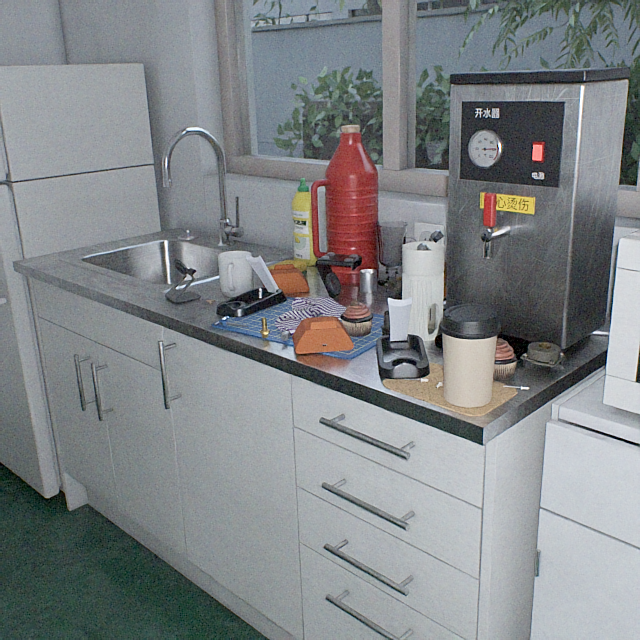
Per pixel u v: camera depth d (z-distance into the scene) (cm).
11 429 250.4
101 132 230.8
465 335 108.1
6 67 206.5
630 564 109.3
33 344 229.3
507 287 136.1
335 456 139.4
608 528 110.4
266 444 154.4
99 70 226.1
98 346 198.4
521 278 133.5
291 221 211.9
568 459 112.3
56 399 228.3
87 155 229.0
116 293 179.8
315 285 180.7
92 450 218.8
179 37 226.7
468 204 137.5
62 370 219.4
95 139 229.8
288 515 155.3
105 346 195.9
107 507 237.9
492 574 119.7
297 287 174.3
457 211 139.6
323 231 203.7
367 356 135.2
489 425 108.6
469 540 120.5
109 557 220.1
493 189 132.9
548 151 123.3
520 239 131.6
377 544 137.2
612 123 126.3
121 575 212.0
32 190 218.9
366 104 874.7
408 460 125.8
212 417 166.8
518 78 124.1
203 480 176.9
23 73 210.1
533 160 125.1
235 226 218.3
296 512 153.1
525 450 119.0
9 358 234.6
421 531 128.0
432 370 127.4
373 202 174.2
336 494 135.1
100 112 229.2
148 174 245.8
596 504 110.8
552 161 123.3
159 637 188.1
